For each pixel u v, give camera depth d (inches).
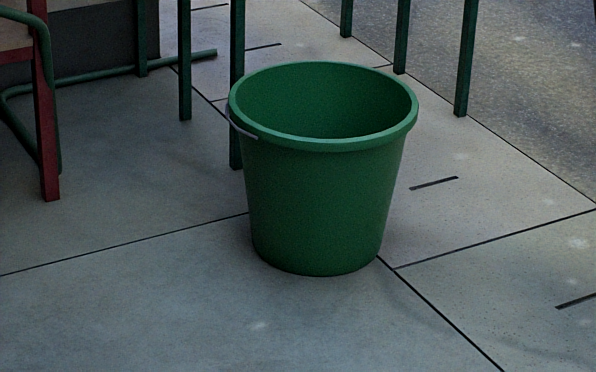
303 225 66.28
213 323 64.35
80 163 78.85
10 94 86.43
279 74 70.73
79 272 68.03
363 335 63.89
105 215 73.39
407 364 61.89
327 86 71.73
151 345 62.52
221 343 62.88
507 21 102.62
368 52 95.89
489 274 69.26
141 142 81.62
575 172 80.06
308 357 62.12
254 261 69.61
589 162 81.33
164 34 97.69
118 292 66.49
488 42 98.52
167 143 81.62
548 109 88.14
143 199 75.17
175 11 102.03
